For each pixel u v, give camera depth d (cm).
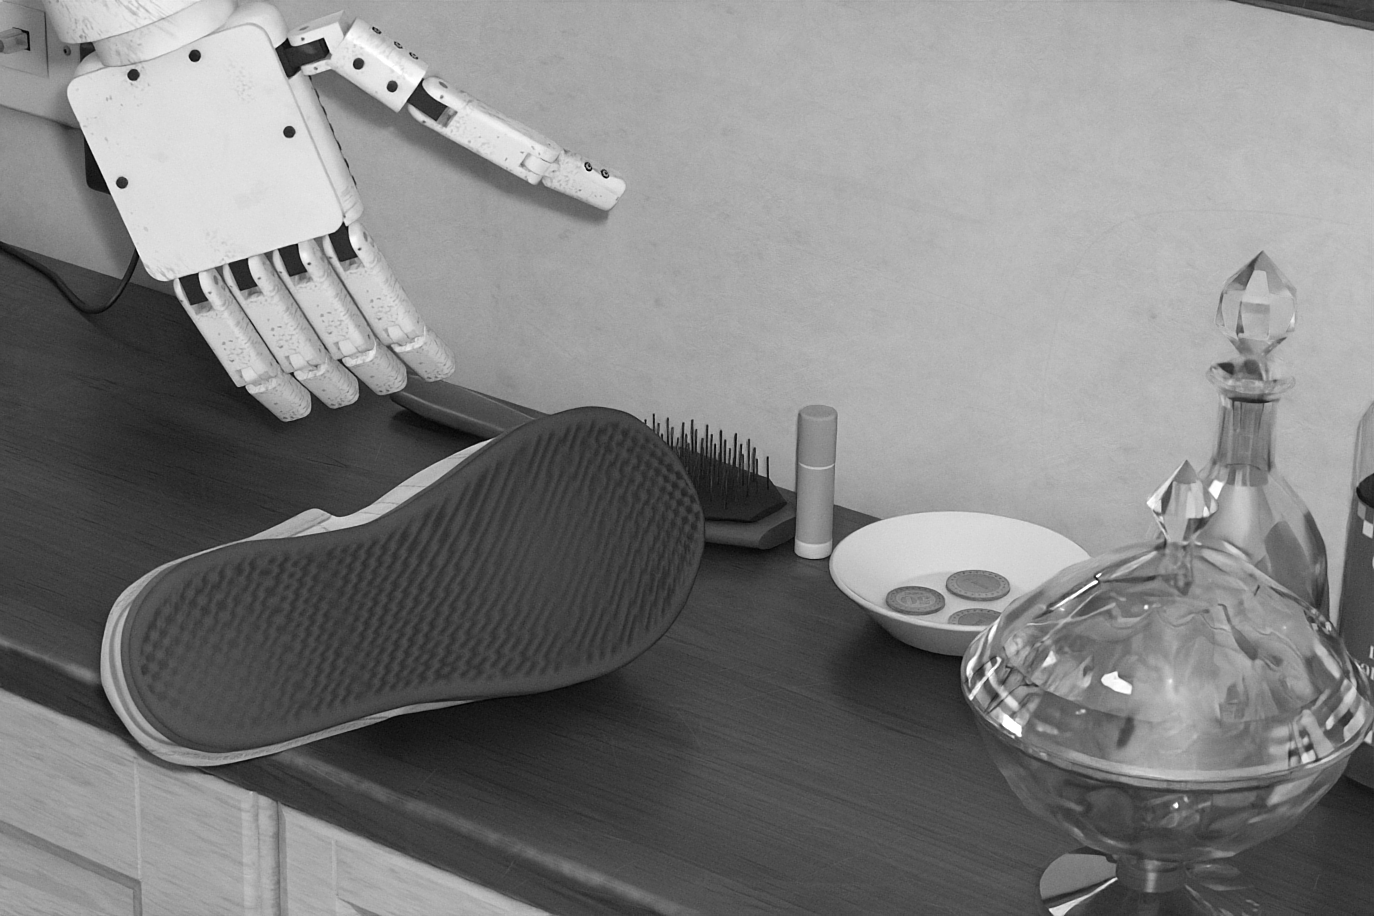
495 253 163.4
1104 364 145.2
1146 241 142.1
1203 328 141.8
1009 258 146.3
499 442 134.1
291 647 126.9
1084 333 145.3
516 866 126.8
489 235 163.3
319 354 131.6
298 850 135.5
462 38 160.5
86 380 165.0
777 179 152.3
